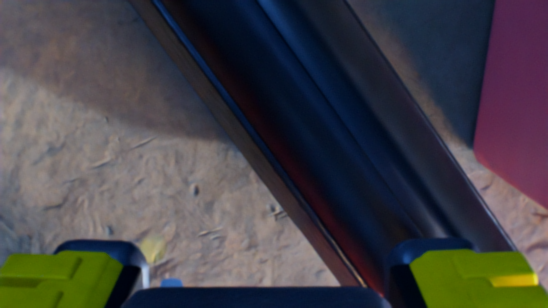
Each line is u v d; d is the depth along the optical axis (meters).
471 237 0.230
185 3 0.213
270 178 0.253
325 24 0.217
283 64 0.215
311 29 0.216
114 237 0.382
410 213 0.225
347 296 0.120
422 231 0.226
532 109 0.356
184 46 0.223
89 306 0.196
